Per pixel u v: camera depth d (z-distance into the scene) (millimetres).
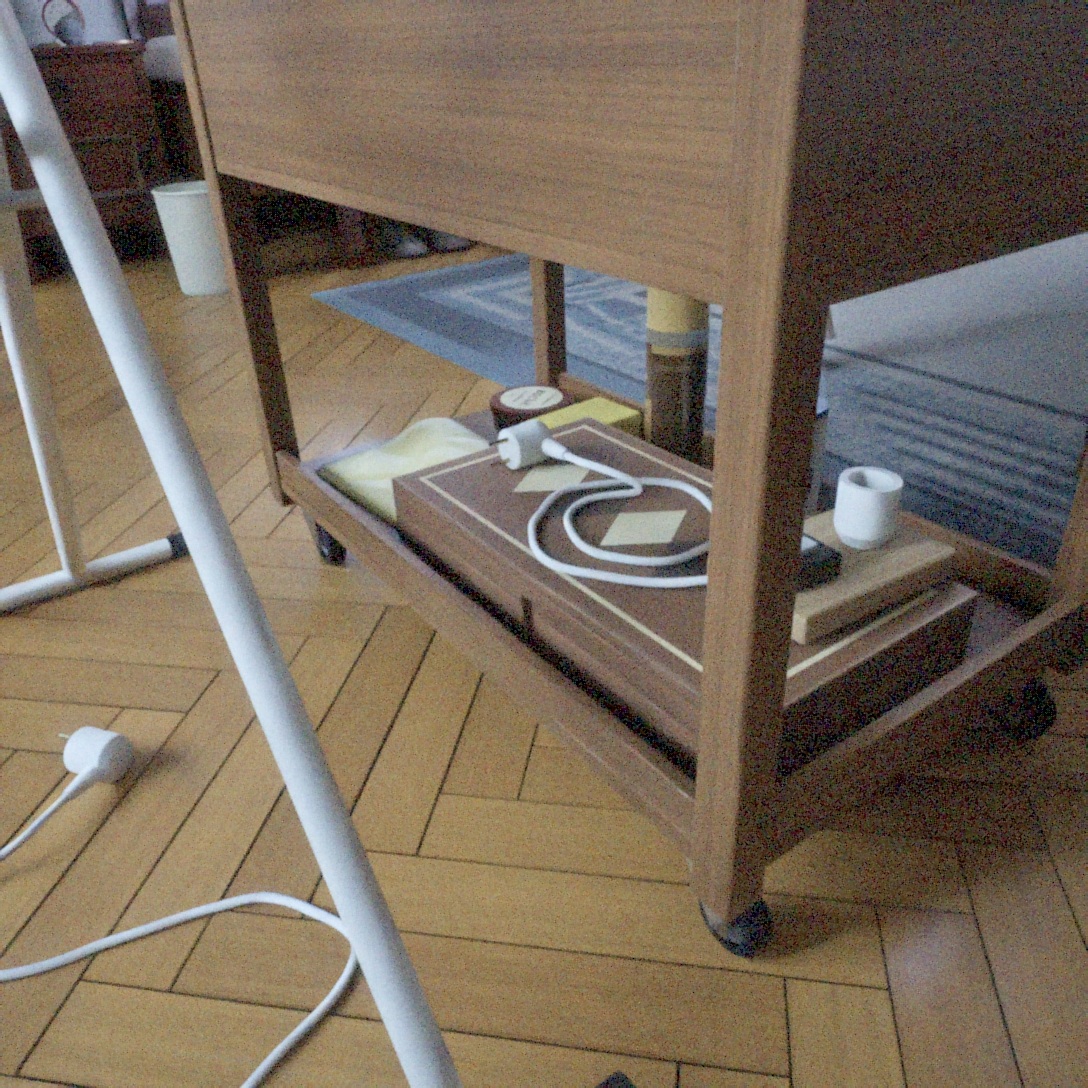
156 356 470
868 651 551
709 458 932
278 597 932
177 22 753
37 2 2325
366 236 2590
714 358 1509
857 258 351
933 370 1414
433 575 707
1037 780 668
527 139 426
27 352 612
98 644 871
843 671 535
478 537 695
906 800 656
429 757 716
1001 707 699
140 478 1203
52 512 820
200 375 1566
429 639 856
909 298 1773
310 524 970
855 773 528
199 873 626
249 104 692
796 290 332
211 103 760
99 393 1506
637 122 364
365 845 641
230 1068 506
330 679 809
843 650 552
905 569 580
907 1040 503
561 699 581
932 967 541
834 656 548
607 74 369
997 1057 493
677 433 846
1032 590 683
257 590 945
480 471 799
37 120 474
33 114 474
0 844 656
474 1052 508
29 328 594
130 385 458
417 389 1459
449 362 1571
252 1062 508
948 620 590
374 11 501
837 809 532
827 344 1547
